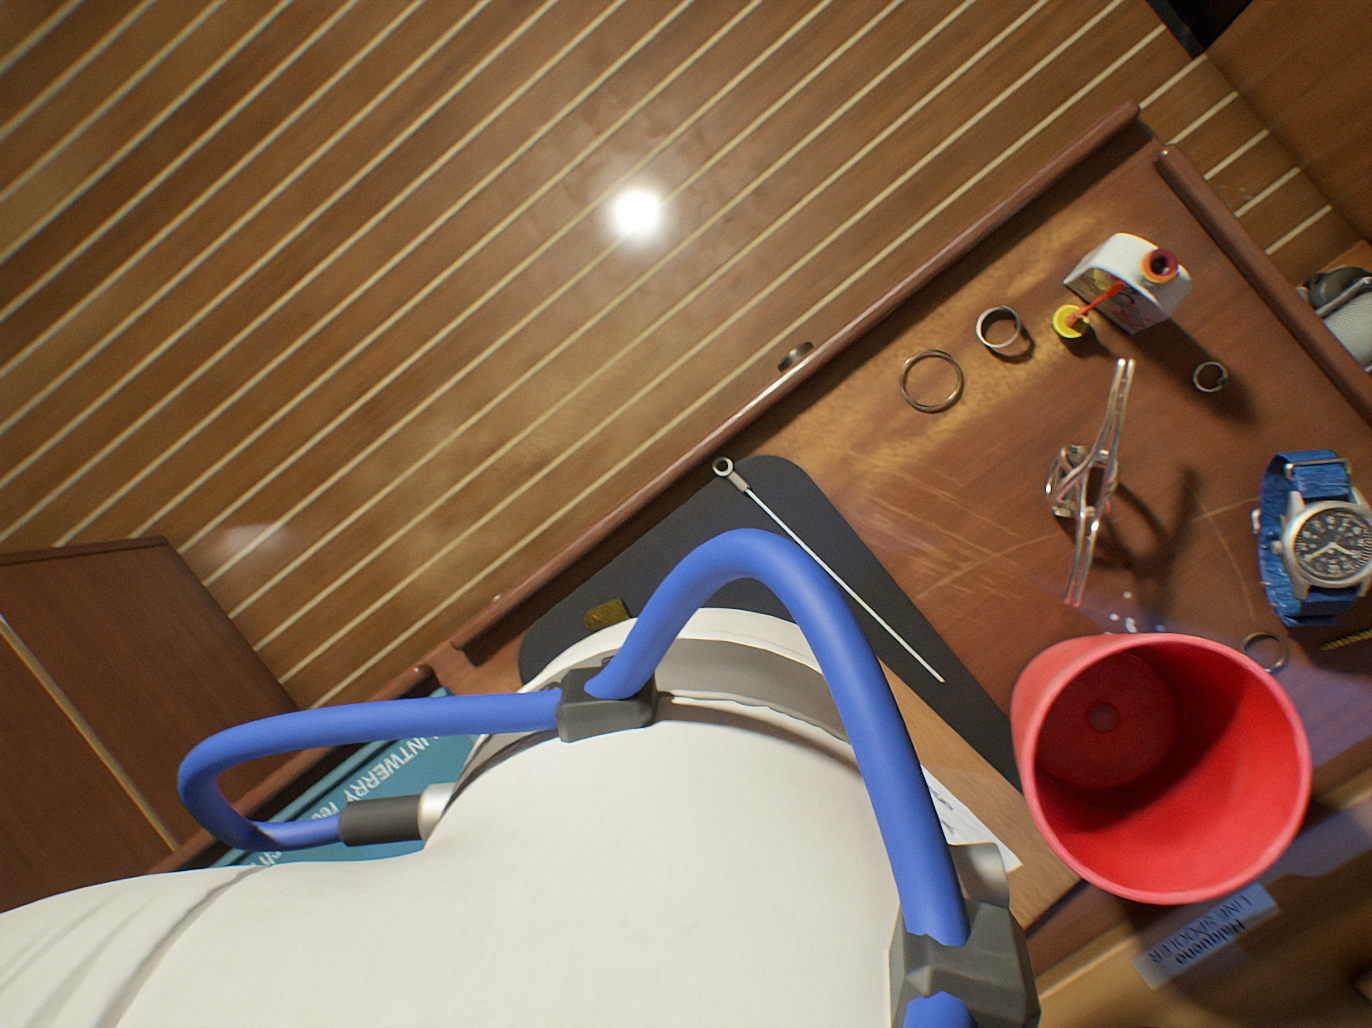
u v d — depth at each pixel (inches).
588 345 55.28
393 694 20.58
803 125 53.11
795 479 19.74
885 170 52.72
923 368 19.38
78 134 58.20
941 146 52.30
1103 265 16.84
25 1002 3.29
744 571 3.74
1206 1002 18.78
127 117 57.78
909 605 19.61
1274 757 15.97
